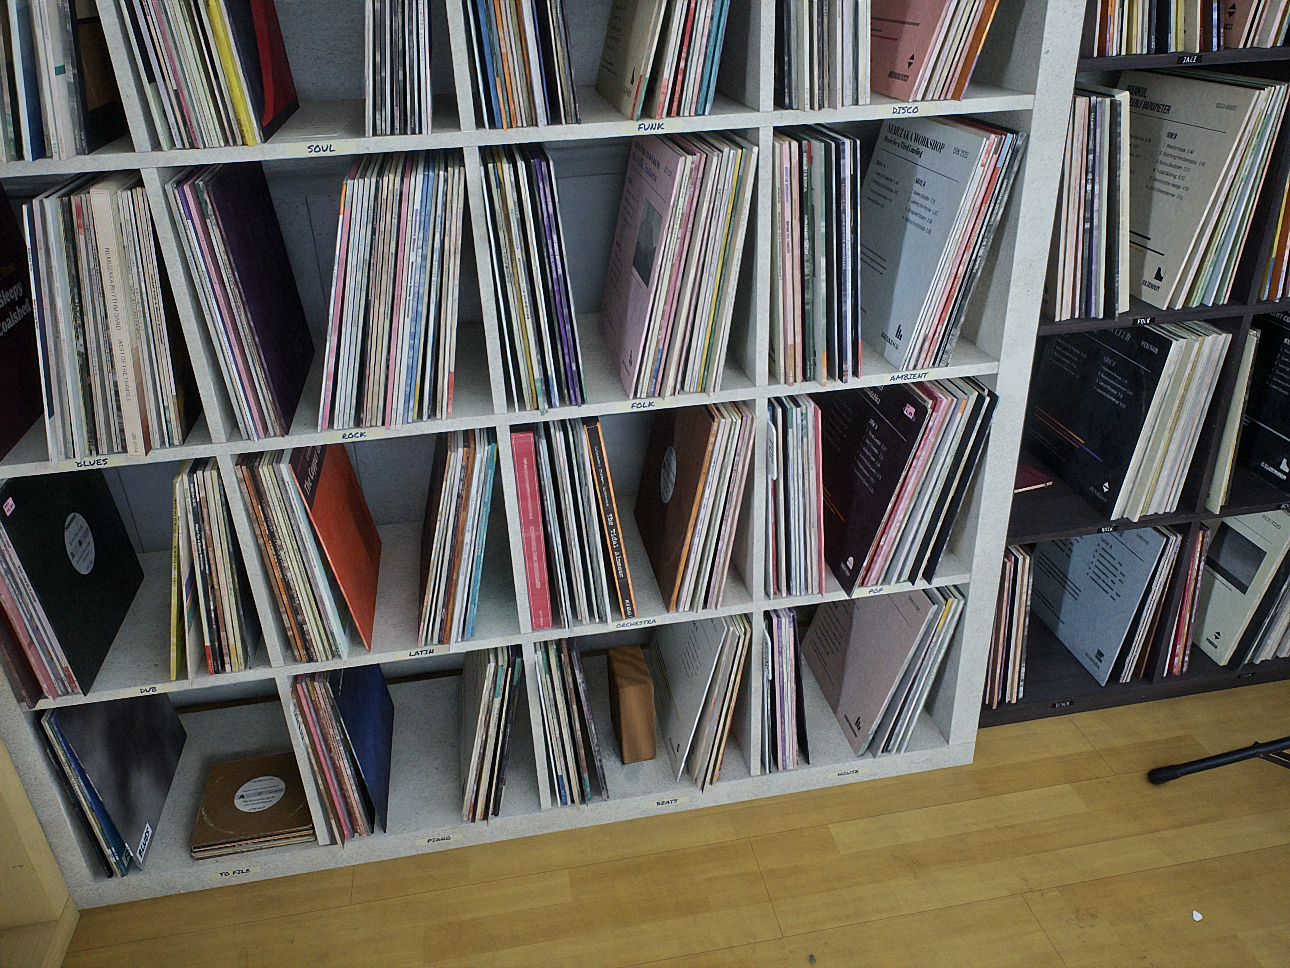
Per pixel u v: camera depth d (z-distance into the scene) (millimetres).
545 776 1617
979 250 1336
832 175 1241
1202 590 1976
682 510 1487
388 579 1627
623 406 1344
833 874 1575
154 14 1051
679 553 1482
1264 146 1439
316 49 1528
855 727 1747
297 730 1454
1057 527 1687
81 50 1069
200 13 1074
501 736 1538
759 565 1504
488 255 1223
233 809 1628
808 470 1448
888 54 1304
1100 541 1903
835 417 1678
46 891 1463
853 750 1739
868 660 1749
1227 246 1505
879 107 1224
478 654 1641
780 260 1290
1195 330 1596
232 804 1638
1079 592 1956
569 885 1574
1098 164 1406
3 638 1323
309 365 1493
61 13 1035
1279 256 1523
